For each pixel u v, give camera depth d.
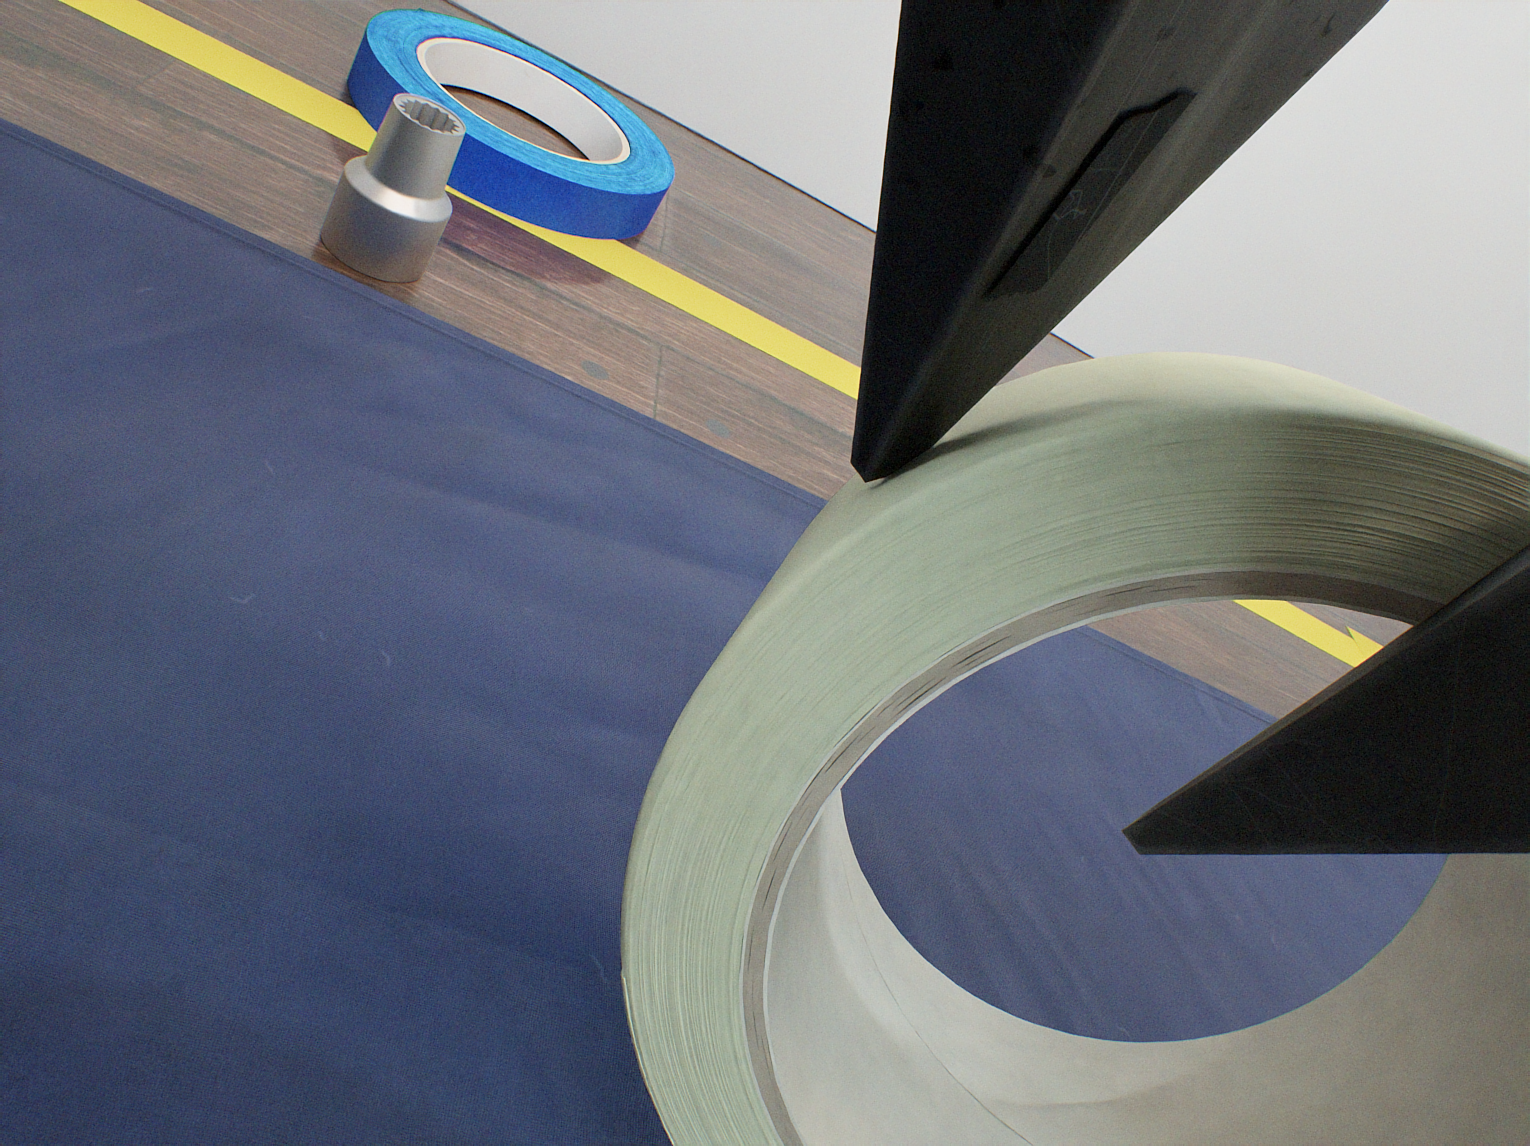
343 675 0.210
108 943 0.154
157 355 0.243
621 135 0.434
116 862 0.163
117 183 0.278
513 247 0.365
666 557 0.288
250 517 0.225
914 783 0.276
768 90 0.531
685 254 0.432
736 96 0.533
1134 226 0.093
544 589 0.256
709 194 0.492
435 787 0.203
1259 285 0.596
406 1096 0.162
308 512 0.234
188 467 0.225
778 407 0.381
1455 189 0.562
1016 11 0.072
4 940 0.147
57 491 0.203
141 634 0.192
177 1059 0.148
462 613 0.237
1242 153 0.551
